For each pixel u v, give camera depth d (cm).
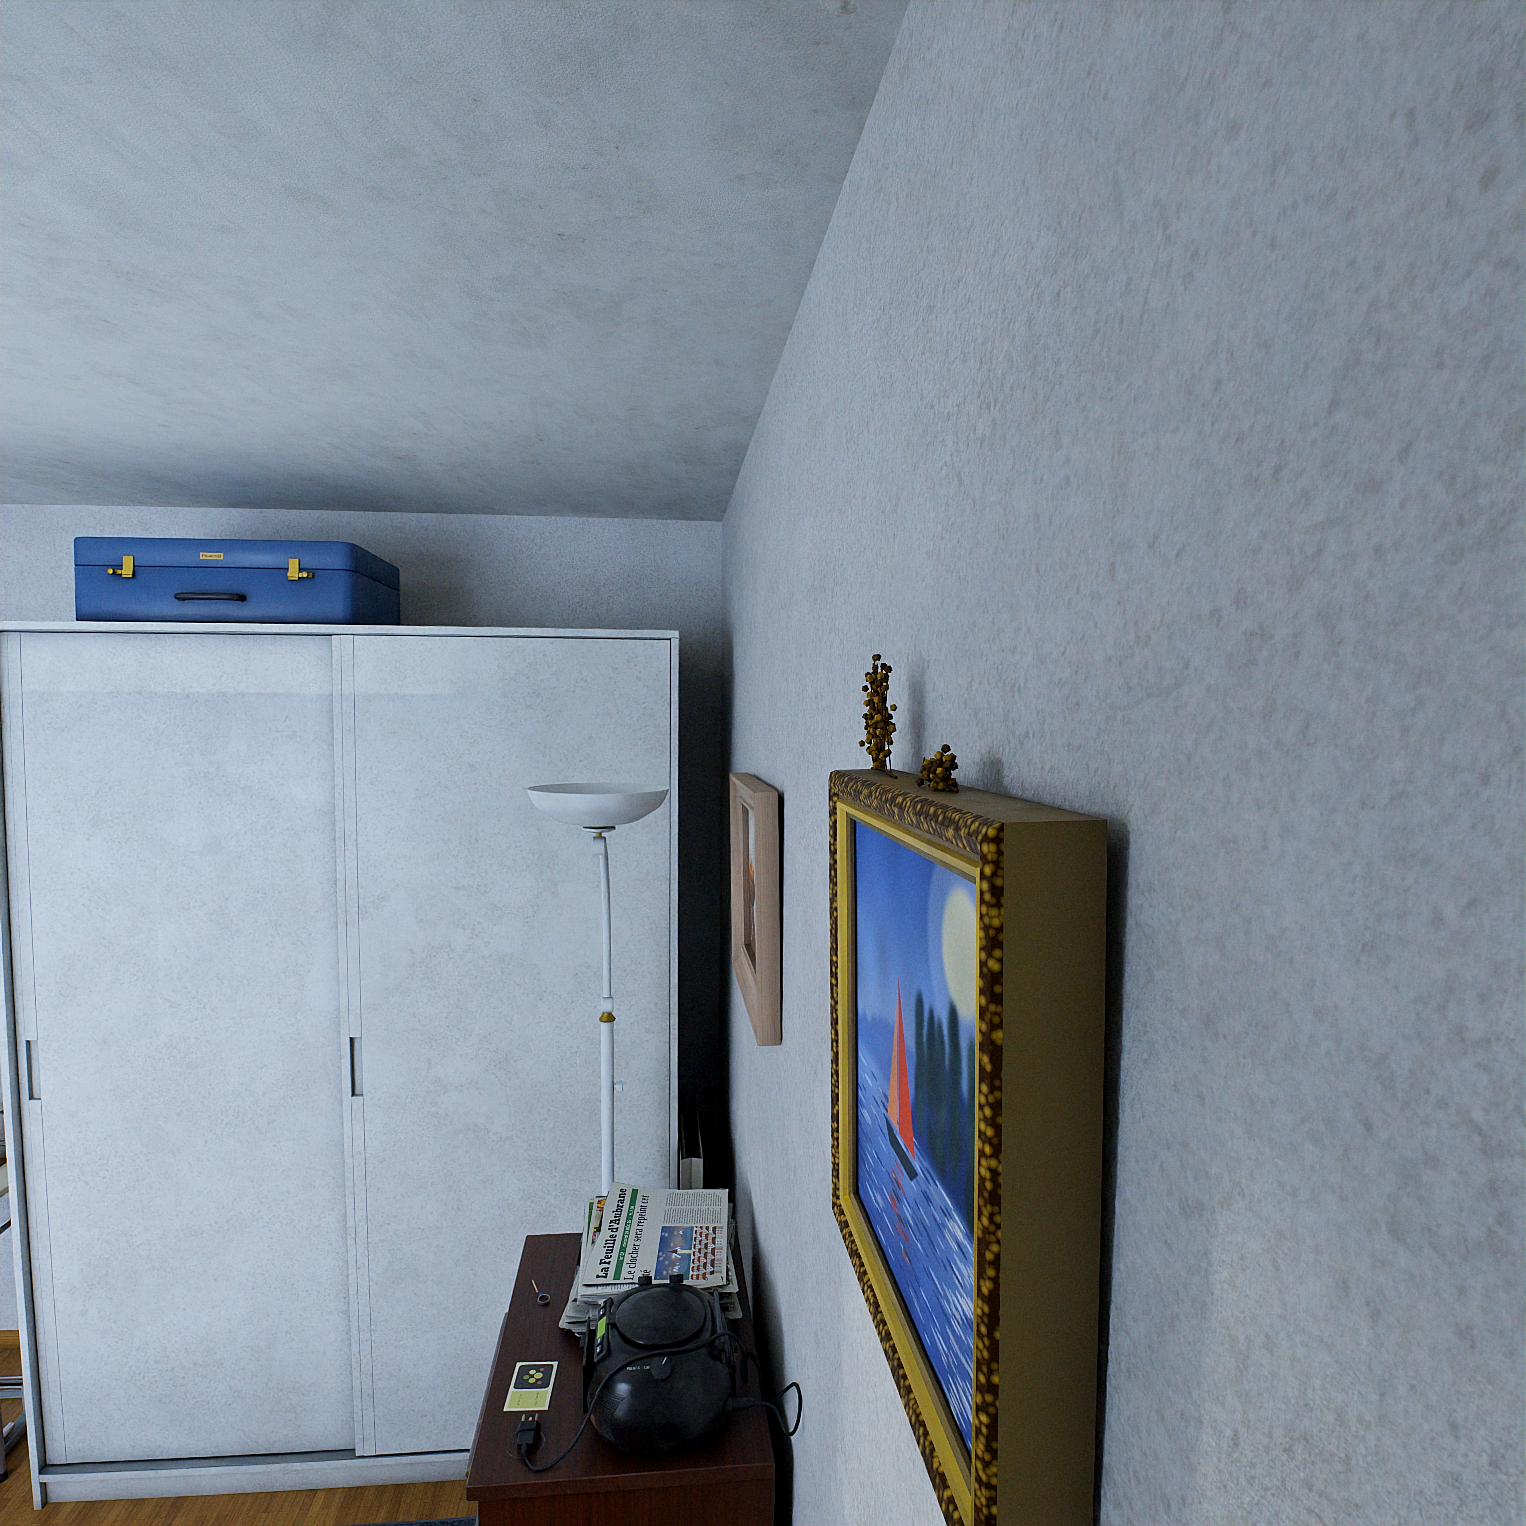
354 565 213.1
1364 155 25.4
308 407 170.2
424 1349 216.8
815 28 74.4
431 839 209.8
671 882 216.4
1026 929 38.2
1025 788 49.6
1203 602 33.4
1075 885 38.3
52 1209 207.1
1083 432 42.8
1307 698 28.0
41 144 89.1
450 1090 213.8
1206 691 33.2
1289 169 28.5
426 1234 215.2
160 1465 211.9
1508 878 21.2
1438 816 23.2
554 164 93.8
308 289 121.9
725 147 90.8
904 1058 57.5
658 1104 219.7
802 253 112.2
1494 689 21.6
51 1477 208.0
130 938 205.6
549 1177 217.8
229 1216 211.9
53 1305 208.4
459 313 129.7
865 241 87.0
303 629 203.4
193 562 207.3
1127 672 38.8
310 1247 214.5
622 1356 130.0
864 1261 64.3
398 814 208.6
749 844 180.4
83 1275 208.8
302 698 206.8
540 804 160.7
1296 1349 28.1
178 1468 211.4
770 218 104.2
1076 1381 39.8
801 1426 123.8
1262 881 30.1
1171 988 35.4
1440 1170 23.0
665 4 71.9
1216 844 32.6
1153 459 36.7
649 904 216.5
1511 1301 20.9
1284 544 29.0
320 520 258.8
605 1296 152.7
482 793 210.5
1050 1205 39.1
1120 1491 38.7
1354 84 25.7
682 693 273.6
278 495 240.4
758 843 140.5
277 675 205.9
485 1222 216.6
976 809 42.8
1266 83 29.5
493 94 82.8
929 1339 53.1
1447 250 22.7
